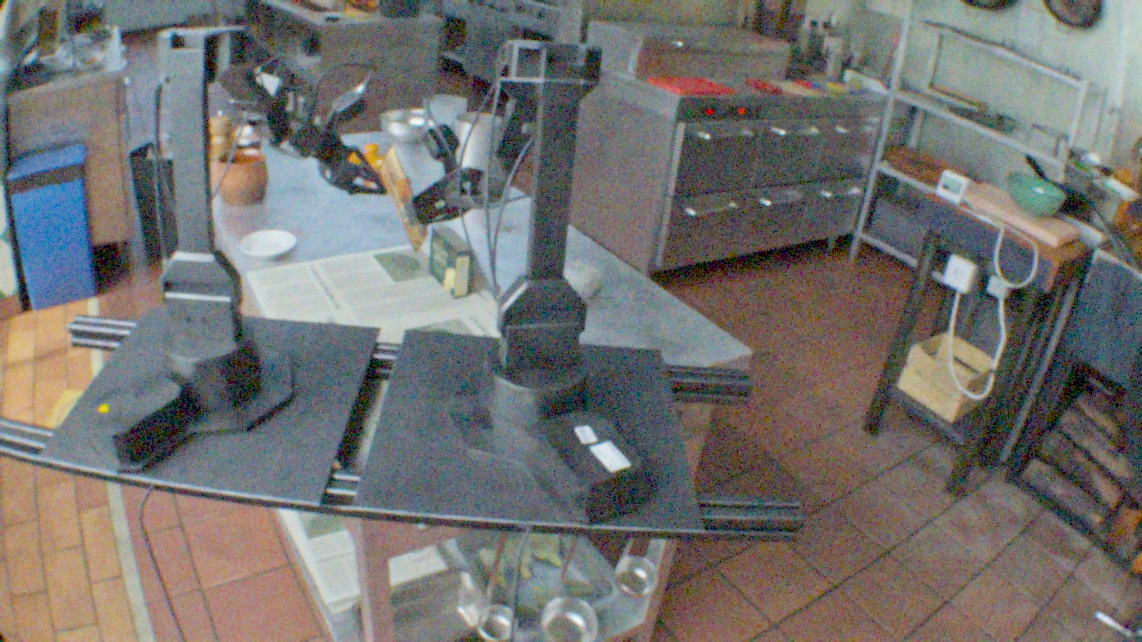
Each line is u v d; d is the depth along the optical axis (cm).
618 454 82.8
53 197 251.4
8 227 247.7
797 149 339.1
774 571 201.0
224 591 171.2
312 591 153.5
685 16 359.3
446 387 99.6
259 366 93.3
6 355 237.9
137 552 175.3
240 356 87.4
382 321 121.3
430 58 424.0
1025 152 303.4
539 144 79.4
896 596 194.4
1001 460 250.7
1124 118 280.8
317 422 89.8
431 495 81.5
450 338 110.3
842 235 438.3
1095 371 236.0
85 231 267.0
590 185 348.2
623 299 137.4
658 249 322.1
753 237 349.8
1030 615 186.7
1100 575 199.7
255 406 89.3
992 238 202.4
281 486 79.3
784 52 350.8
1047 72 282.5
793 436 257.7
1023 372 227.7
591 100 334.7
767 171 334.2
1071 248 198.3
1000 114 337.4
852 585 197.8
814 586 196.8
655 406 101.1
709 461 241.4
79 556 168.2
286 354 101.6
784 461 244.9
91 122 271.2
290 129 506.2
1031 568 204.6
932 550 211.6
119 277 300.3
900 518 223.9
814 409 273.6
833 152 355.5
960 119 328.7
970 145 362.8
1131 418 186.5
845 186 373.8
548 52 77.6
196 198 80.0
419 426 91.8
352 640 143.8
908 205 381.5
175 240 312.6
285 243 140.2
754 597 192.1
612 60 319.0
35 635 139.3
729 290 353.3
